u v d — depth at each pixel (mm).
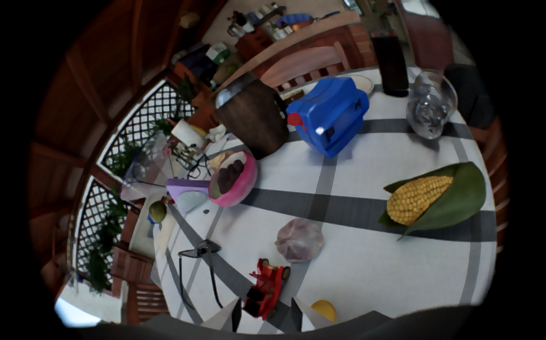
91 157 704
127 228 1038
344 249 135
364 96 149
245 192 250
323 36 587
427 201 61
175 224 511
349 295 102
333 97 143
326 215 171
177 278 310
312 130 163
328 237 155
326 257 143
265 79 553
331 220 164
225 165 334
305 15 629
